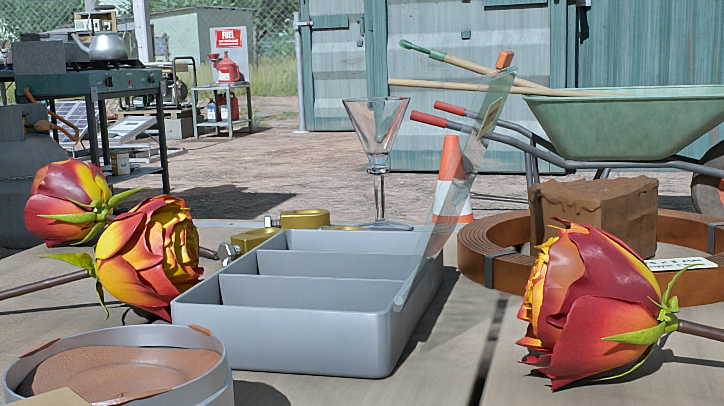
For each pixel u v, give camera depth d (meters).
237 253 0.706
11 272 0.706
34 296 0.631
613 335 0.396
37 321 0.569
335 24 7.385
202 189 4.582
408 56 4.747
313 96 7.587
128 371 0.368
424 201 3.975
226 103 7.487
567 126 2.832
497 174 4.730
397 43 4.770
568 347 0.393
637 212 0.640
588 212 0.597
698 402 0.404
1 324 0.566
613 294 0.401
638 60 4.547
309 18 7.451
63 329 0.550
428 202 3.945
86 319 0.570
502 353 0.478
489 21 4.578
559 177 4.538
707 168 2.868
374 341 0.439
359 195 4.208
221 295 0.531
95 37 3.583
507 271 0.587
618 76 4.607
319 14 7.414
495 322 0.549
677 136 2.772
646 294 0.406
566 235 0.410
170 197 0.569
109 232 0.542
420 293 0.529
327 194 4.269
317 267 0.582
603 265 0.402
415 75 4.753
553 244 0.406
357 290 0.507
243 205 4.048
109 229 0.545
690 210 3.531
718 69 4.461
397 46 4.766
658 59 4.506
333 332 0.444
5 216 2.983
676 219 0.711
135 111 7.539
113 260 0.530
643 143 2.819
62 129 3.030
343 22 7.356
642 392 0.418
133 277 0.518
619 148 2.854
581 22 4.602
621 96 2.707
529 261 0.583
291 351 0.453
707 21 4.407
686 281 0.544
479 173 4.793
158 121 3.768
